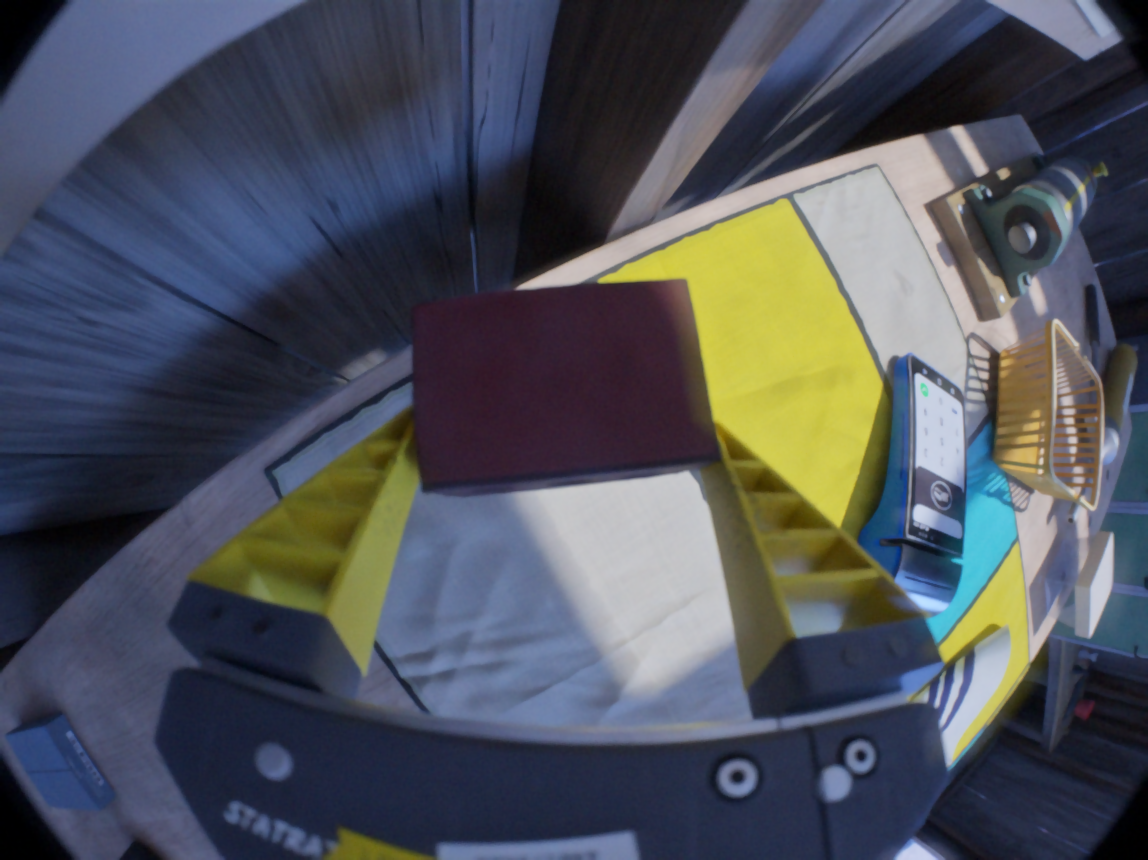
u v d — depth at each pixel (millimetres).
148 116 89
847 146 632
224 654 64
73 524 285
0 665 251
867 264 304
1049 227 236
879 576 88
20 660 157
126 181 105
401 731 55
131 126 86
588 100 197
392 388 244
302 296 300
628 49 148
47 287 103
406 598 239
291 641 66
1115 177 544
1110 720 832
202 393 315
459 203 314
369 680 233
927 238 323
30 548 205
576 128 223
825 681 67
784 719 69
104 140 80
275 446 231
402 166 233
